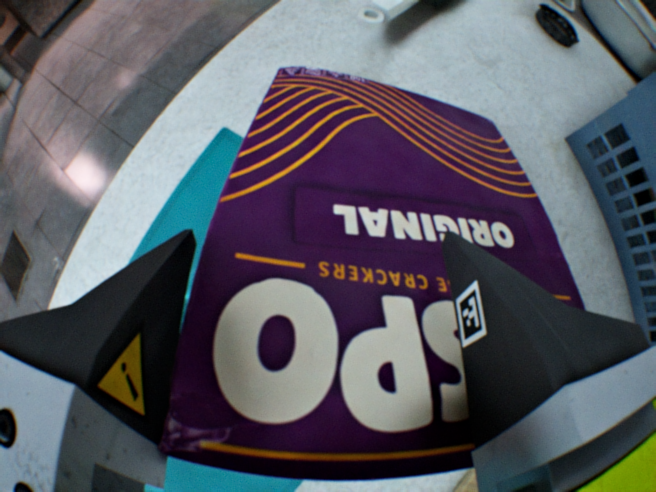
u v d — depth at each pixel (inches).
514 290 2.47
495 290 2.48
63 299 10.09
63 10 45.93
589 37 15.41
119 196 10.96
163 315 2.71
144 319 2.33
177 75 47.07
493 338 2.43
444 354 3.17
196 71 47.37
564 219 12.18
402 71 12.64
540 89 13.34
